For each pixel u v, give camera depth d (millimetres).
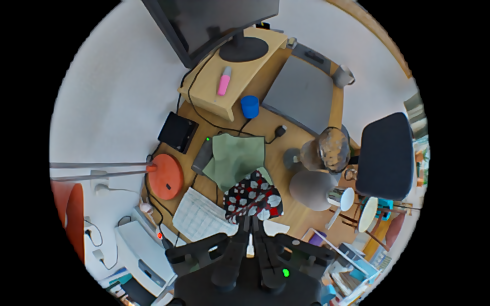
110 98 120
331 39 214
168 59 217
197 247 61
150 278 122
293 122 298
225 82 242
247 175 270
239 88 248
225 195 263
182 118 292
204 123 337
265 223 276
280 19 270
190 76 276
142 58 140
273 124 314
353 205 810
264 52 250
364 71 208
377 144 236
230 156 264
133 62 124
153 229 310
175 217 286
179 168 310
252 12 122
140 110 239
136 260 138
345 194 102
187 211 289
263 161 299
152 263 174
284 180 289
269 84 334
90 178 69
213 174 307
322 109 275
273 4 115
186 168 324
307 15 160
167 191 296
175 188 296
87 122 72
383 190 148
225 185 269
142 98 224
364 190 263
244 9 103
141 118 258
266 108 313
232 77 256
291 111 285
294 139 301
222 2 63
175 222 283
